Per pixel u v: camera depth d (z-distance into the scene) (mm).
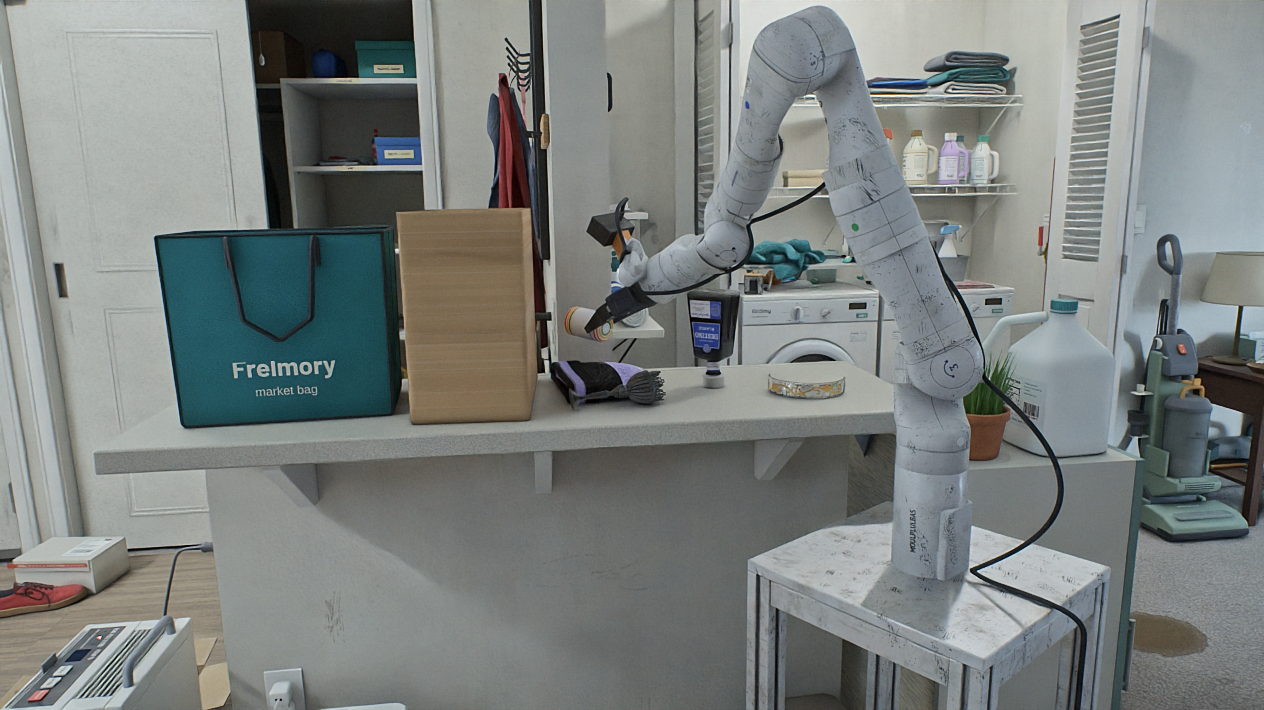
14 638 2503
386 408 1377
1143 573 2814
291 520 1558
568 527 1631
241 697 1610
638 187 3068
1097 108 3092
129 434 1293
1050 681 1474
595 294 1663
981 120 4244
